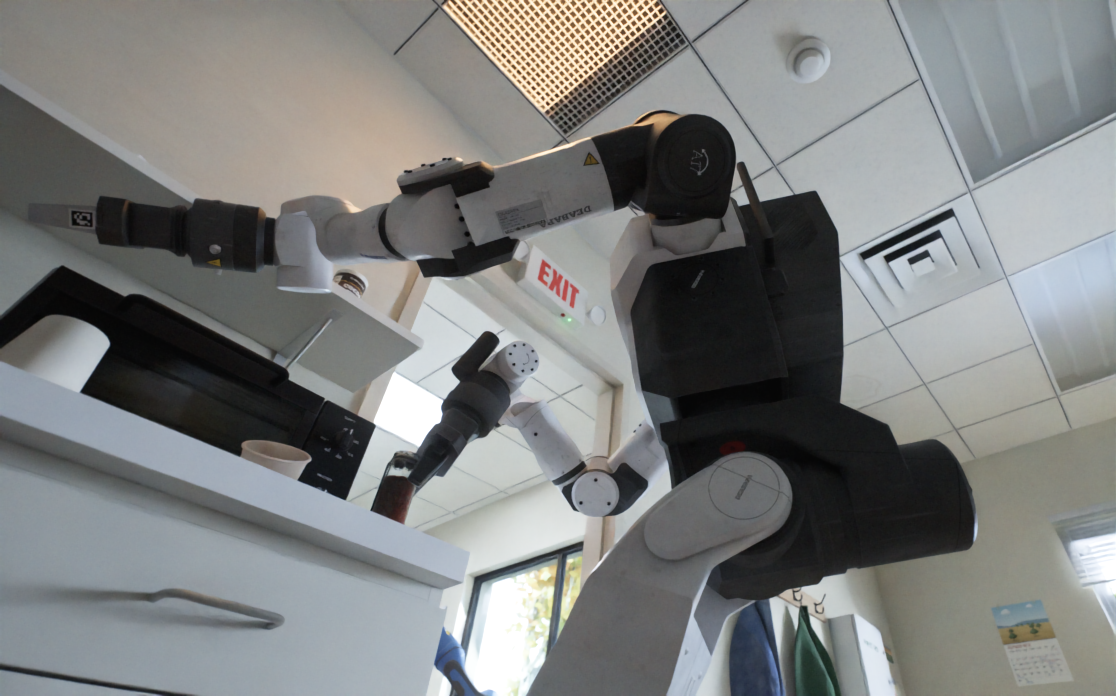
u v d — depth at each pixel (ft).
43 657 1.499
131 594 1.676
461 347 10.782
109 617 1.622
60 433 1.651
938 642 12.045
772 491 1.751
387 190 6.008
